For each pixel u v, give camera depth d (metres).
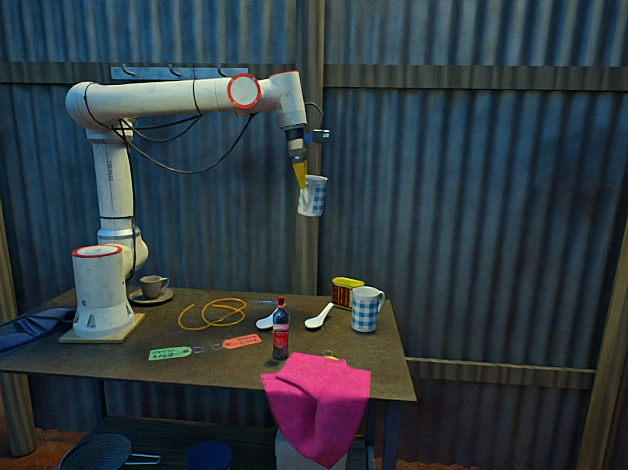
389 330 1.109
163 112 0.943
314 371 0.887
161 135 1.412
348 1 1.270
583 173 1.327
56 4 1.358
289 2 1.282
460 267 1.433
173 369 0.891
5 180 1.505
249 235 1.473
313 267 1.367
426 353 1.518
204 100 0.927
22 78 1.384
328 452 0.819
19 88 1.423
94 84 0.953
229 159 1.420
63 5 1.342
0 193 1.526
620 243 1.366
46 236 1.553
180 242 1.498
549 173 1.322
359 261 1.453
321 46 1.223
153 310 1.202
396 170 1.371
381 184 1.393
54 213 1.518
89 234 1.518
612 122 1.277
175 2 1.310
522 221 1.365
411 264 1.441
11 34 1.383
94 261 0.974
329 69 1.289
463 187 1.368
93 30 1.356
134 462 1.195
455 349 1.495
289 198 1.428
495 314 1.461
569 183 1.326
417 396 1.547
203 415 1.669
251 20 1.315
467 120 1.312
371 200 1.398
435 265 1.441
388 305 1.286
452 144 1.341
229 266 1.505
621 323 1.310
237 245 1.486
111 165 1.072
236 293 1.357
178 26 1.329
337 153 1.384
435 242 1.417
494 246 1.391
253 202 1.449
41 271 1.573
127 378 0.852
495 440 1.573
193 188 1.458
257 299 1.309
